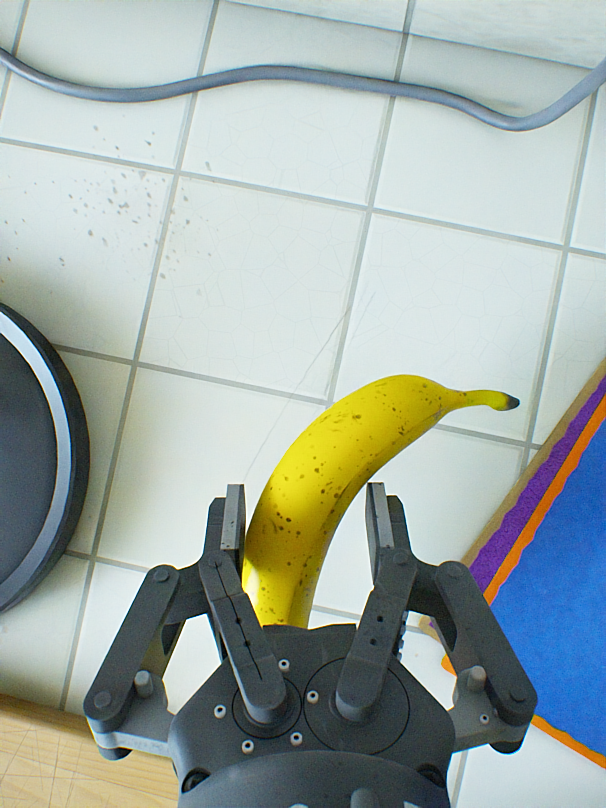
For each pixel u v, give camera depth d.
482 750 0.334
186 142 0.352
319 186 0.348
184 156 0.351
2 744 0.322
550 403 0.340
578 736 0.328
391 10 0.330
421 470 0.341
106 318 0.349
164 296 0.349
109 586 0.344
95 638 0.343
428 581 0.244
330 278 0.346
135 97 0.348
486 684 0.211
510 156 0.345
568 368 0.340
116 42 0.355
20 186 0.354
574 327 0.341
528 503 0.335
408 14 0.332
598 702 0.329
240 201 0.349
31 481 0.331
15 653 0.344
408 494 0.340
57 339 0.350
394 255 0.345
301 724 0.198
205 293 0.348
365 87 0.344
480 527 0.338
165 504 0.344
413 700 0.204
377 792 0.160
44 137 0.354
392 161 0.347
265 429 0.344
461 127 0.347
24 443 0.332
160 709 0.208
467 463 0.340
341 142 0.349
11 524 0.331
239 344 0.346
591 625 0.330
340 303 0.345
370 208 0.347
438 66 0.349
